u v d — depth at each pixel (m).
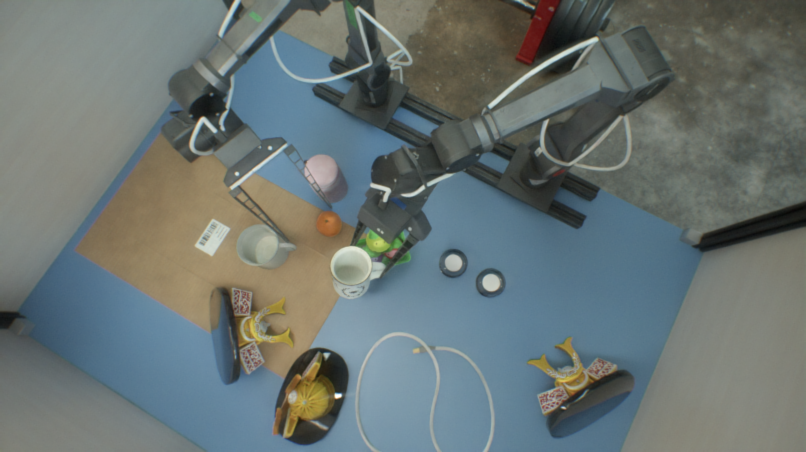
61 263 0.984
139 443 0.796
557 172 0.831
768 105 1.885
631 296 0.944
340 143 1.036
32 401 0.746
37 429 0.688
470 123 0.574
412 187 0.609
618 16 1.996
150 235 0.990
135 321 0.952
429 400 0.905
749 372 0.664
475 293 0.952
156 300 0.957
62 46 0.777
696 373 0.778
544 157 0.828
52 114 0.820
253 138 0.635
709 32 1.969
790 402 0.573
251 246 0.947
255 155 0.710
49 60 0.768
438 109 1.017
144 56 0.938
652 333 0.926
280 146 0.720
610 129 0.665
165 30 0.953
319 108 1.057
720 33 1.967
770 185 1.806
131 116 0.983
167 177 1.020
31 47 0.733
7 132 0.764
